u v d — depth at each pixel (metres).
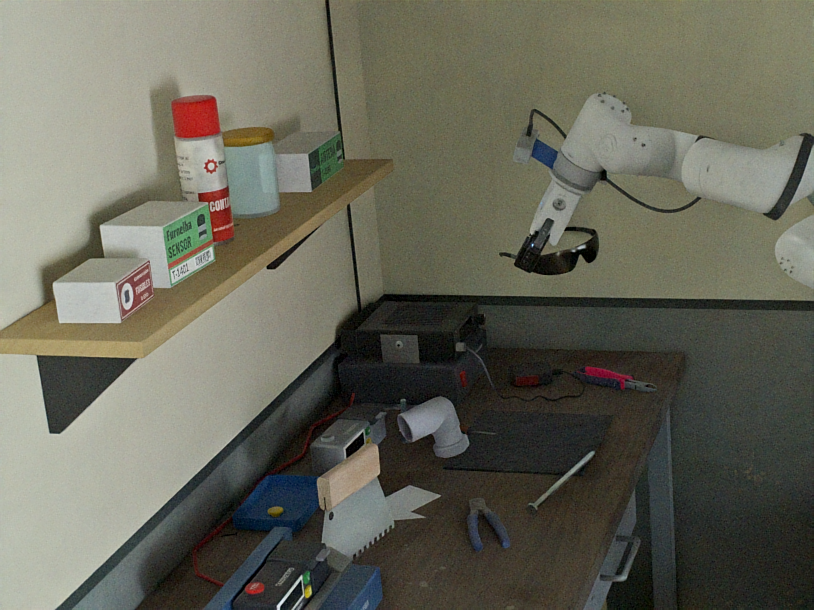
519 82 2.942
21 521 1.918
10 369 1.890
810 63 2.773
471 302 3.111
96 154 2.075
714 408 3.028
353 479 2.236
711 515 3.100
